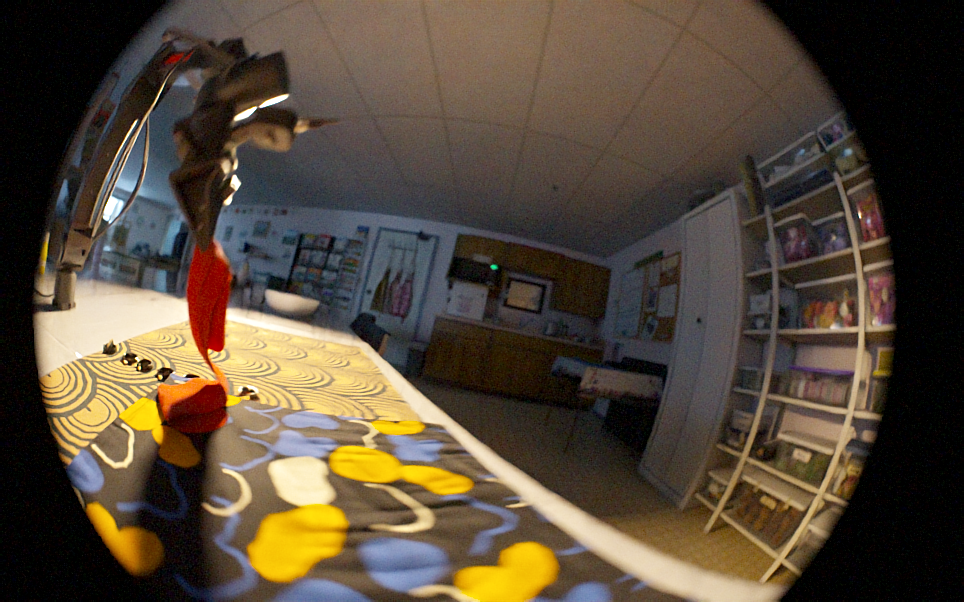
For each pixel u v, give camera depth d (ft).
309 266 13.574
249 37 2.017
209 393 0.566
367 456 0.635
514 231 12.471
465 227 13.286
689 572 0.203
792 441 1.248
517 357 10.784
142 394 0.332
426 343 12.920
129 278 1.358
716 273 3.915
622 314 9.931
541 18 2.236
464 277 11.666
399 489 0.525
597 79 3.201
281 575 0.175
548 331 11.839
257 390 0.744
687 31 1.233
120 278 1.149
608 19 1.813
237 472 0.349
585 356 10.632
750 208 2.918
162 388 0.396
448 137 6.268
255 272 12.355
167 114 3.100
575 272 11.849
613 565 0.297
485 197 9.587
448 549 0.356
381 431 0.817
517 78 3.787
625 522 2.966
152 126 3.168
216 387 0.622
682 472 3.445
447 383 11.154
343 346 2.126
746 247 3.152
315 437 0.638
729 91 1.765
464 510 0.493
